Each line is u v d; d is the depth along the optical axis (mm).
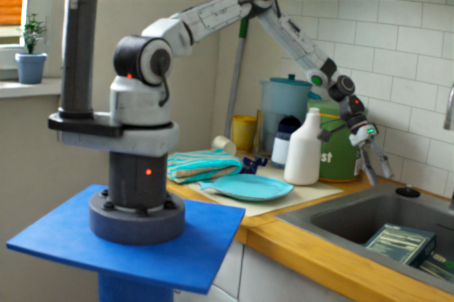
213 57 1935
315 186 1269
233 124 1540
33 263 1607
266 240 937
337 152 1306
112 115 776
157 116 769
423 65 1281
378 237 1049
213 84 1968
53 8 1453
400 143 1364
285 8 1656
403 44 1322
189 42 817
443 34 1220
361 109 1009
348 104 1000
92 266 691
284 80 1484
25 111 1476
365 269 827
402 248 981
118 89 760
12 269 1553
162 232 785
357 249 901
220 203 1099
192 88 1904
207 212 944
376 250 1007
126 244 769
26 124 1489
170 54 777
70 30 727
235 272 1051
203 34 835
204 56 1905
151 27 801
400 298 727
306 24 1584
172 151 1912
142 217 774
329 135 985
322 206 1124
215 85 1976
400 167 1371
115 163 784
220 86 1955
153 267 707
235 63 1818
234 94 1835
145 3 1674
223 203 1093
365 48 1422
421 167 1318
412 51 1302
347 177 1331
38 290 1640
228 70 1910
